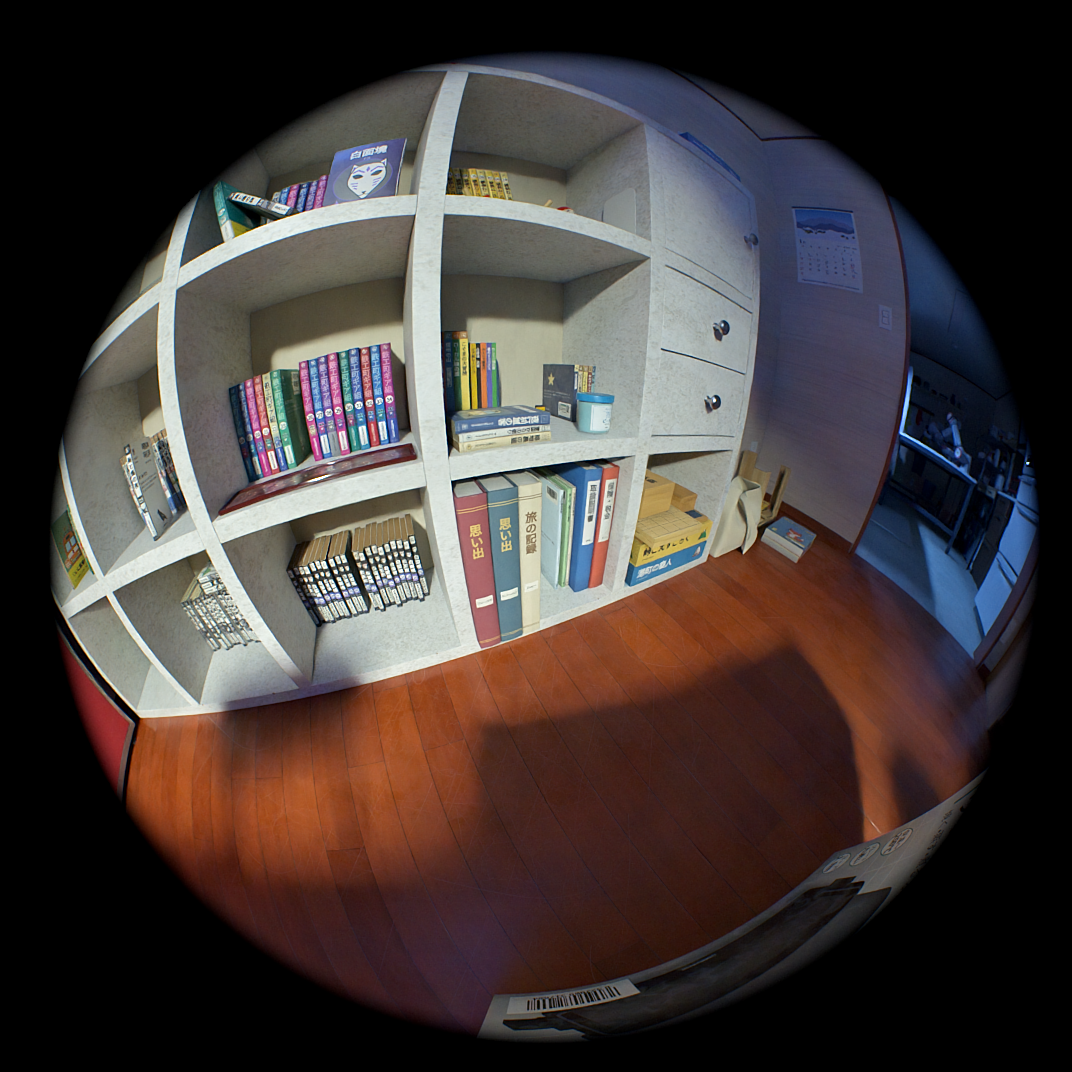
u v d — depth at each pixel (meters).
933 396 1.316
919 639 0.481
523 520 0.475
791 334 0.912
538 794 0.374
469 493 0.427
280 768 0.312
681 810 0.330
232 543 0.297
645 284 0.371
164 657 0.242
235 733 0.326
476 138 0.196
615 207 0.312
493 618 0.552
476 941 0.149
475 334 0.546
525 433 0.444
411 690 0.522
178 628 0.319
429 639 0.593
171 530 0.229
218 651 0.445
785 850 0.208
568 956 0.132
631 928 0.167
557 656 0.614
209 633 0.423
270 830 0.201
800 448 1.114
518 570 0.521
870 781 0.232
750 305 0.461
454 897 0.212
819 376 0.880
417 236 0.208
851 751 0.314
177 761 0.179
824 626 0.632
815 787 0.287
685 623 0.688
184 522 0.250
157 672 0.295
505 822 0.330
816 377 0.897
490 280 0.485
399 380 0.528
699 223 0.307
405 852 0.262
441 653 0.570
